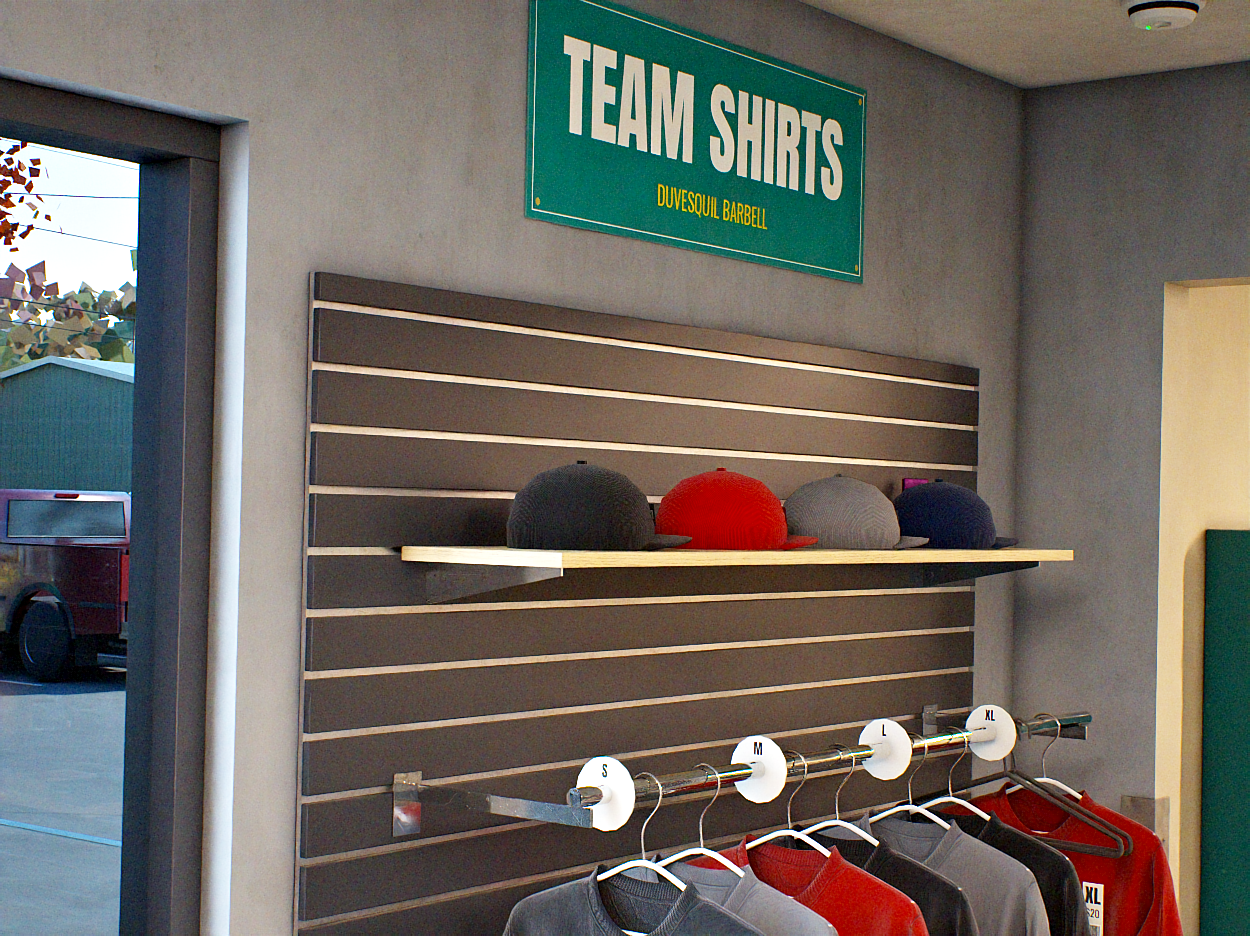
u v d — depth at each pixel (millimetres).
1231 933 4632
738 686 3140
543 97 2780
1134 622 3771
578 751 2827
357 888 2485
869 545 3034
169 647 2361
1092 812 3261
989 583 3848
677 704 3013
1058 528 3872
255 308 2373
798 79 3292
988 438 3839
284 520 2412
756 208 3199
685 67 3044
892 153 3542
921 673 3623
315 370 2428
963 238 3752
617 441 2890
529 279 2766
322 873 2438
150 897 2371
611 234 2906
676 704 3011
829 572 3350
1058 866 2949
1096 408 3829
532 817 2413
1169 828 3794
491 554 2442
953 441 3684
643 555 2500
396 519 2533
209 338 2383
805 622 3292
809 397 3295
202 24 2306
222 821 2363
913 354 3608
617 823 2384
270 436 2393
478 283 2683
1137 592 3769
